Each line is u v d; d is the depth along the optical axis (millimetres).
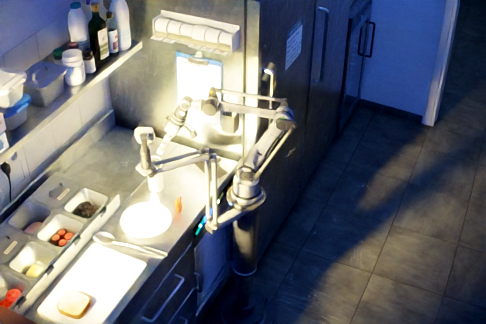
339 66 3862
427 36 4250
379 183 4118
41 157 2657
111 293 2210
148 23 2654
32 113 2218
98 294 2204
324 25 3139
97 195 2566
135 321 2341
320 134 3884
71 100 2308
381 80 4641
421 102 4585
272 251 3632
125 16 2493
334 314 3257
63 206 2490
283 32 2700
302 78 3170
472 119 4744
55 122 2683
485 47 5772
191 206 2611
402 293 3362
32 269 2310
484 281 3407
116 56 2550
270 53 2622
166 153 2895
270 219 3364
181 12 2542
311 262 3562
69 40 2592
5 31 2210
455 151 4406
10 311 1860
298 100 3214
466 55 5612
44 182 2612
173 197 2654
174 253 2518
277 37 2646
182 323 2829
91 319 2111
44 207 2483
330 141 4218
